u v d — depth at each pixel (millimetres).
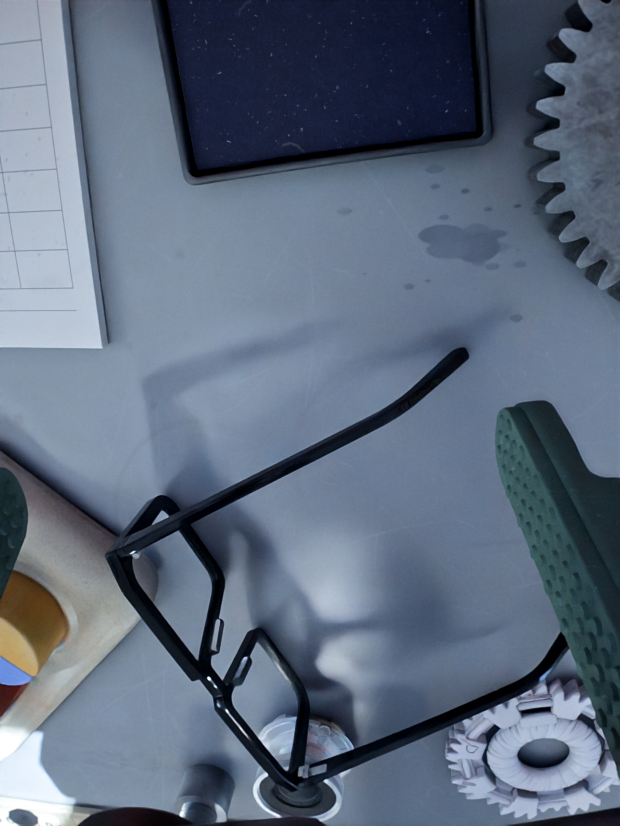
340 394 235
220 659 296
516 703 274
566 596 102
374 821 332
